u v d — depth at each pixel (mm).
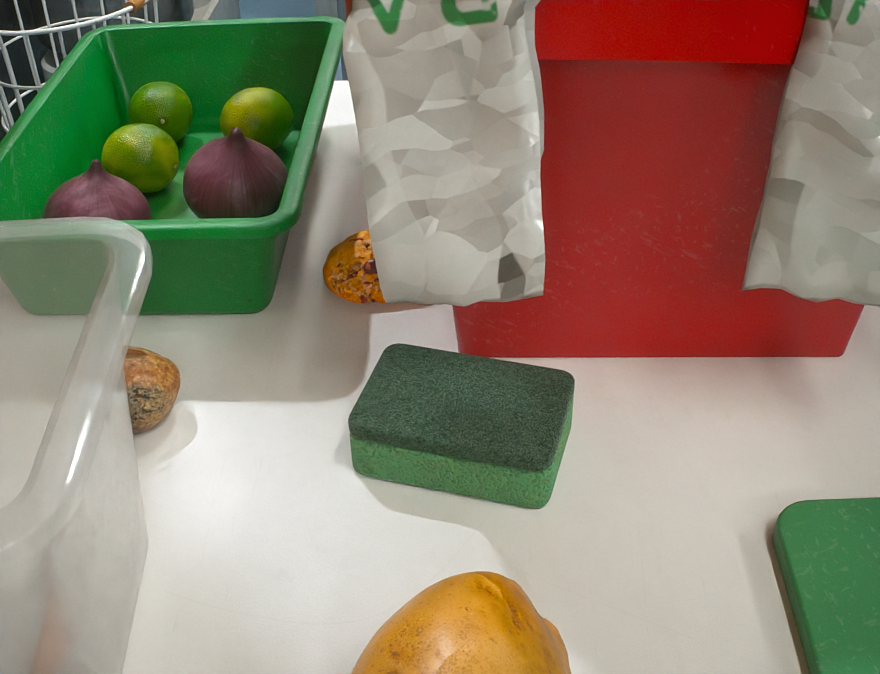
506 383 499
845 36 392
